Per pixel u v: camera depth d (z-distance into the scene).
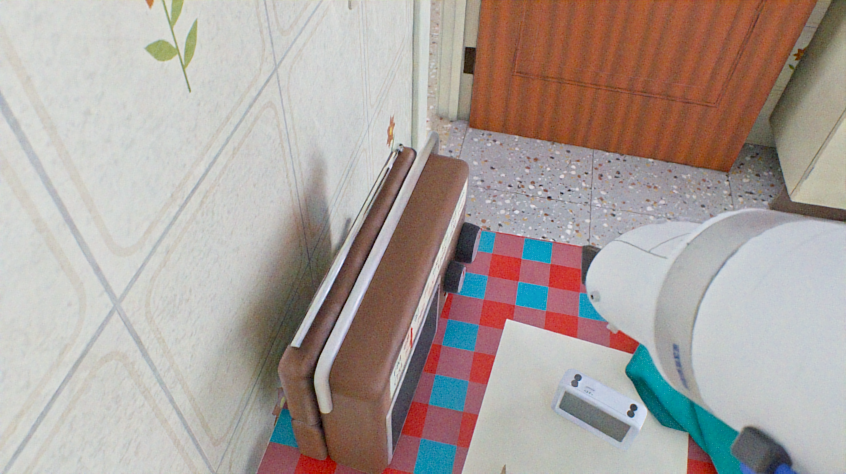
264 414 0.515
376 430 0.418
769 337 0.175
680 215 1.750
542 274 0.624
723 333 0.192
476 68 1.819
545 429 0.513
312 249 0.568
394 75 0.786
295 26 0.437
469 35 1.794
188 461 0.387
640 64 1.692
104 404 0.288
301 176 0.504
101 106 0.251
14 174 0.213
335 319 0.424
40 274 0.233
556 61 1.746
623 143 1.882
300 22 0.445
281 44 0.418
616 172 1.865
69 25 0.226
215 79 0.338
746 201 1.794
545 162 1.888
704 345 0.200
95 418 0.283
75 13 0.228
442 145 1.931
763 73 1.622
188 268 0.345
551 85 1.800
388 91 0.768
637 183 1.835
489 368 0.551
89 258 0.260
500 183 1.821
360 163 0.690
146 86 0.278
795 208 1.750
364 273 0.419
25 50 0.208
